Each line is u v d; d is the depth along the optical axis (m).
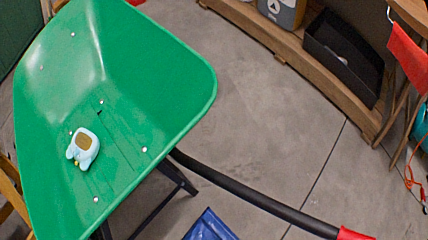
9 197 0.577
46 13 1.773
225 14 1.653
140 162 0.771
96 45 0.936
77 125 0.837
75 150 0.721
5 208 0.730
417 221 0.898
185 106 0.729
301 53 1.344
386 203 1.014
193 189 1.059
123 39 0.855
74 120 0.850
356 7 1.411
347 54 1.364
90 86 0.915
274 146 1.215
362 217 1.003
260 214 1.050
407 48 0.619
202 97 0.658
